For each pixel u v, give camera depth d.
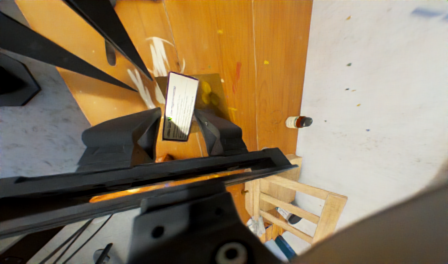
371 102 0.296
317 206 0.523
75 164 0.411
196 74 0.292
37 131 0.353
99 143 0.055
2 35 0.050
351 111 0.335
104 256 1.067
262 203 0.495
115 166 0.052
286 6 0.324
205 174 0.085
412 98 0.243
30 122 0.343
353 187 0.379
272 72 0.374
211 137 0.115
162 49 0.260
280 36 0.346
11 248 0.178
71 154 0.399
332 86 0.361
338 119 0.369
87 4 0.057
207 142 0.111
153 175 0.055
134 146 0.061
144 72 0.094
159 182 0.073
